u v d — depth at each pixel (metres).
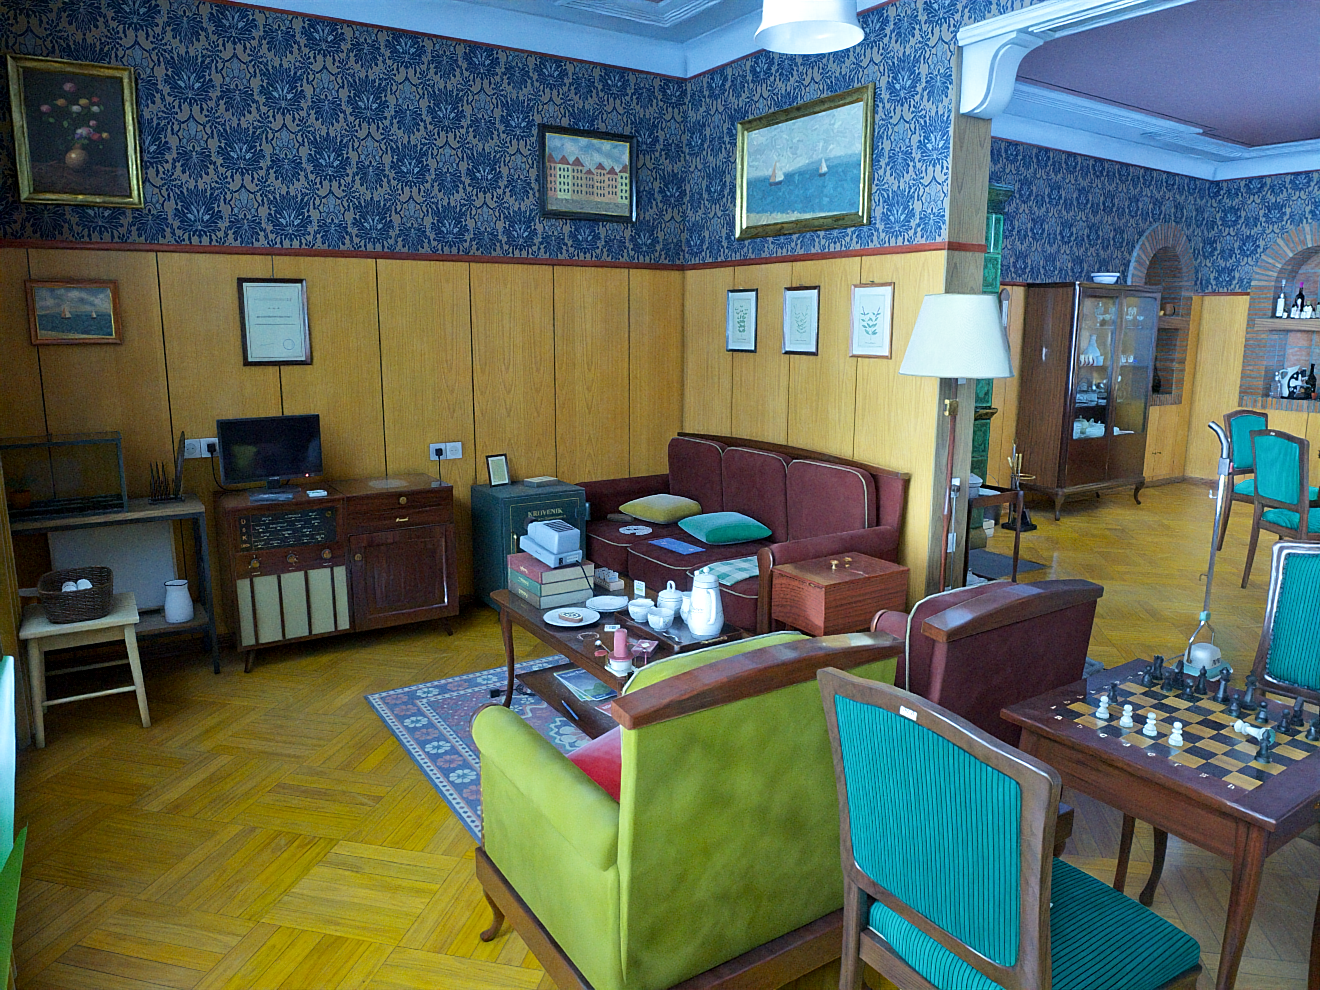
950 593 2.168
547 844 1.808
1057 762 1.850
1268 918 2.269
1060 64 5.273
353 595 4.063
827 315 4.334
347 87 4.150
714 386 5.161
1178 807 1.639
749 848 1.727
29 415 3.667
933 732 1.292
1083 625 2.205
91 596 3.243
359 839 2.642
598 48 4.791
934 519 3.927
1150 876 2.321
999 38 3.427
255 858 2.537
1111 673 2.101
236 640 3.848
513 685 3.467
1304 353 8.175
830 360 4.347
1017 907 1.262
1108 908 1.558
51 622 3.187
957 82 3.582
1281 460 4.815
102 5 3.583
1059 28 3.321
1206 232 8.436
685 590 4.163
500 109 4.562
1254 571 5.565
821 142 4.266
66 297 3.668
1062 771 1.842
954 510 3.951
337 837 2.651
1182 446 8.769
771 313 4.679
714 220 5.035
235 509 3.742
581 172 4.856
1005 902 1.275
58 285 3.643
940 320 3.319
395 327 4.437
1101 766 1.766
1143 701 1.941
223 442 3.894
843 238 4.217
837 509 4.029
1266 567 5.658
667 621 2.948
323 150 4.139
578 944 1.729
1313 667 2.303
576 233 4.904
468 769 3.061
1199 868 2.492
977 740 1.224
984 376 3.262
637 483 5.155
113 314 3.765
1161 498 7.949
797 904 1.855
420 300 4.483
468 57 4.430
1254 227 8.105
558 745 3.242
